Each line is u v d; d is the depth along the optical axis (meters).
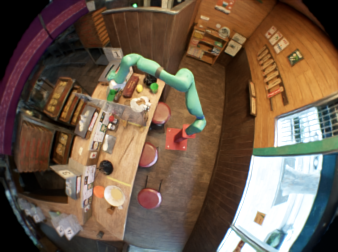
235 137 1.539
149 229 1.478
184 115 2.007
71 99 1.177
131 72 0.984
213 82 2.289
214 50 1.906
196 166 1.865
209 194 1.689
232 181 1.268
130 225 1.435
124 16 0.381
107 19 0.376
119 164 0.859
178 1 0.785
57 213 0.379
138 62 0.435
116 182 0.821
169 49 0.672
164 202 1.650
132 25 0.466
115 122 0.883
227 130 1.835
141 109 0.851
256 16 0.788
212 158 1.940
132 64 0.452
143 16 0.397
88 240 1.055
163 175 1.747
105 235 0.645
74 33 1.122
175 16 0.390
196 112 0.646
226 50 1.855
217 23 1.352
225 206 1.166
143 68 0.451
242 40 1.468
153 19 0.422
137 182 1.650
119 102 0.961
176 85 0.469
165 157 1.811
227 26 1.337
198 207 1.717
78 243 0.887
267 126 0.942
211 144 1.988
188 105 0.613
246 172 1.089
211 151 1.963
